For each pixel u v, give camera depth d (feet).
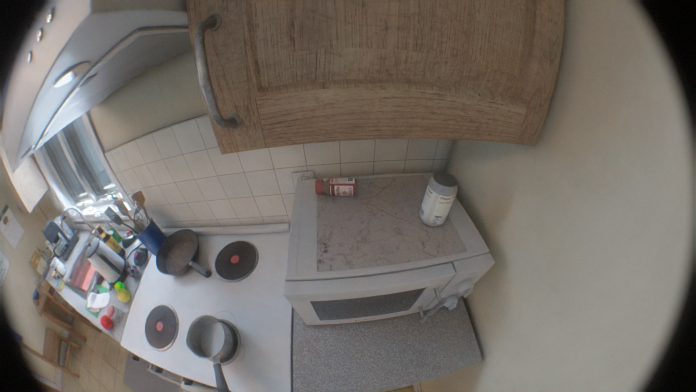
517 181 1.151
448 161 2.160
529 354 0.783
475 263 1.201
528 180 1.038
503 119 0.778
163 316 1.524
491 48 0.552
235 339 1.506
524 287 1.031
